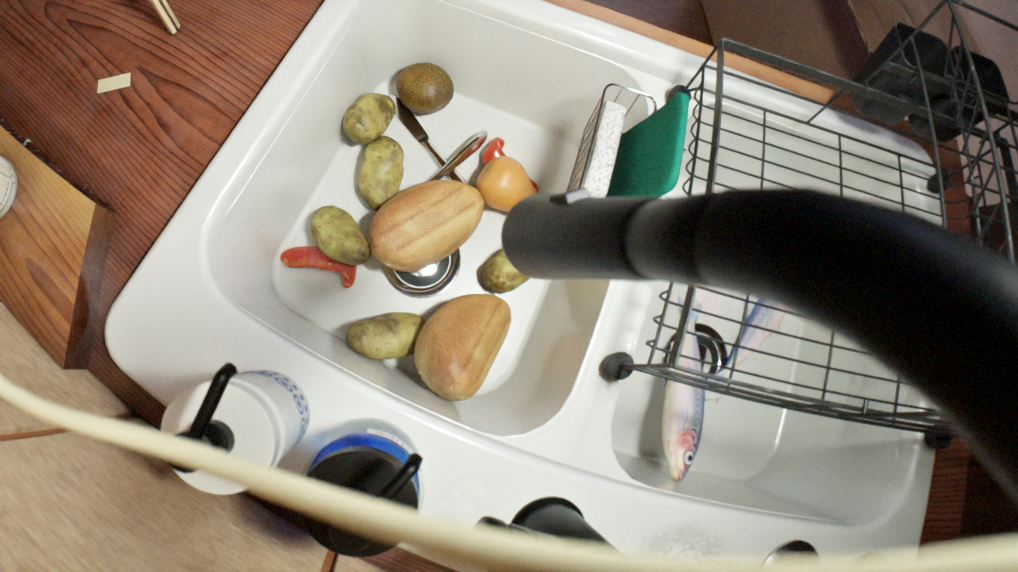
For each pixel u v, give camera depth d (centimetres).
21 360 26.3
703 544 16.6
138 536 15.0
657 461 33.4
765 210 6.7
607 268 12.4
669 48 46.9
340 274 54.9
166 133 48.2
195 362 32.4
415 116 68.3
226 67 53.0
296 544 21.2
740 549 15.2
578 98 56.7
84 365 32.2
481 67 62.6
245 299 41.4
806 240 5.4
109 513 15.7
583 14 52.7
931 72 26.2
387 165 59.4
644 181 34.9
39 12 61.8
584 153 42.3
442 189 53.9
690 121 46.8
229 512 22.2
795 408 20.1
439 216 51.4
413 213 51.7
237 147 45.4
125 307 35.5
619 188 39.5
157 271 37.7
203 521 19.6
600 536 16.0
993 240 68.8
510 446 27.0
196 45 55.4
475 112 67.6
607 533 19.6
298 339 36.5
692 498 20.6
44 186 40.7
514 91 62.5
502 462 25.3
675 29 154.5
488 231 56.4
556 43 52.4
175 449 6.3
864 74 31.7
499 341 42.6
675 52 46.5
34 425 19.7
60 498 14.6
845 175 38.8
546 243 16.5
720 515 17.9
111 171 45.6
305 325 46.1
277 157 49.6
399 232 50.0
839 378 27.8
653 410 37.9
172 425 20.2
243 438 19.8
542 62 55.8
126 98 51.4
